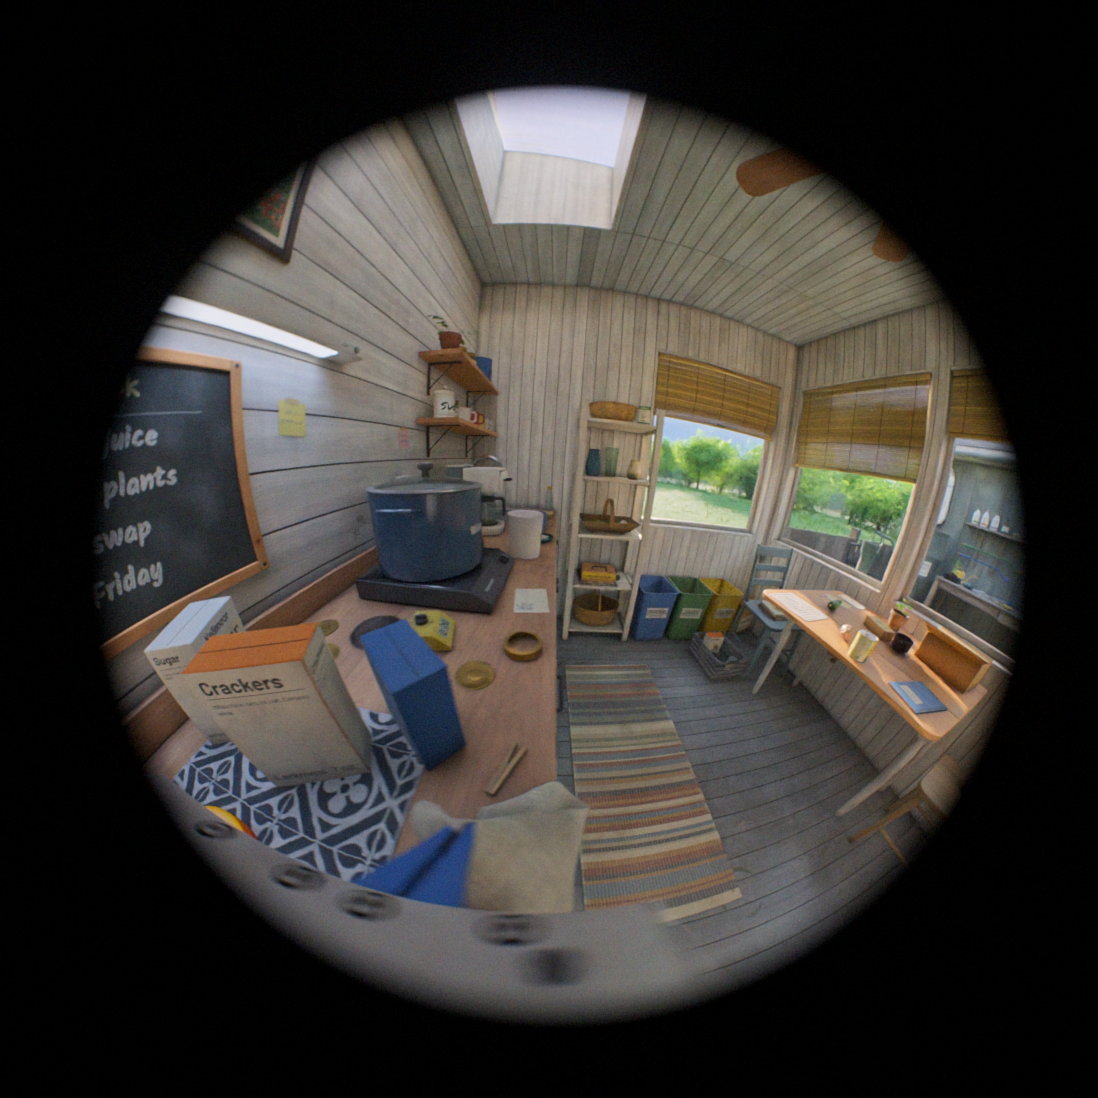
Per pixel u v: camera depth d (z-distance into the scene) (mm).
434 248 700
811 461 1496
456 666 430
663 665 1695
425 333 854
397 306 635
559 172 654
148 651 112
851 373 1010
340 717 204
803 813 673
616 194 637
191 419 189
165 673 127
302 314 331
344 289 409
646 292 1293
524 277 1241
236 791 140
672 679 1568
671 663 1714
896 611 795
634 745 1128
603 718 1284
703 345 1452
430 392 1013
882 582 983
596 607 2128
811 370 1321
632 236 831
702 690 1467
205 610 200
